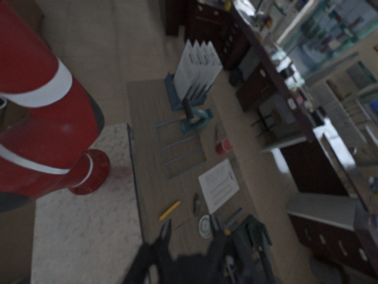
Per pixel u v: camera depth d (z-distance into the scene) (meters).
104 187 0.475
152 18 2.162
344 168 1.102
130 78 1.502
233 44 1.912
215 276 0.076
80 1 1.675
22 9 1.056
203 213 0.546
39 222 0.368
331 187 1.380
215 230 0.125
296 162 1.741
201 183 0.593
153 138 0.589
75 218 0.408
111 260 0.404
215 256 0.086
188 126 0.671
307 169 1.610
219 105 1.931
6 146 0.162
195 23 1.728
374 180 1.641
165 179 0.540
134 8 2.082
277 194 1.704
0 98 0.162
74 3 1.619
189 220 0.513
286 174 1.941
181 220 0.502
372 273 0.895
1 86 0.122
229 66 2.309
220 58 2.324
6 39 0.108
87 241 0.398
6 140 0.164
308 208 1.434
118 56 1.559
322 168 1.436
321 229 1.225
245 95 1.921
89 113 0.246
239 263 0.090
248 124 2.033
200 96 0.738
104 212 0.446
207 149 0.682
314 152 1.489
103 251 0.405
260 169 1.756
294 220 1.521
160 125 0.622
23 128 0.177
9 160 0.162
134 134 0.561
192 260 0.090
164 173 0.548
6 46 0.109
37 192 0.201
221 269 0.092
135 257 0.096
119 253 0.419
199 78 0.583
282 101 1.372
